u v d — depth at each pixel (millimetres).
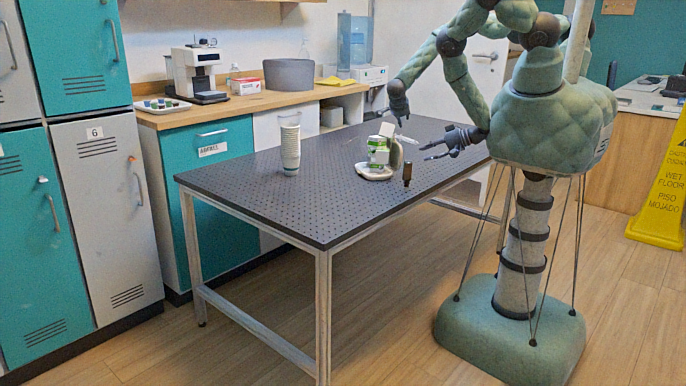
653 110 2856
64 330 1664
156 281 1913
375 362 1779
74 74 1463
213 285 2200
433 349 1854
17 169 1412
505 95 1434
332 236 1260
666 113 2802
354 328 1965
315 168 1784
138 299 1870
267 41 2661
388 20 3226
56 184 1510
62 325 1654
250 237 2211
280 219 1353
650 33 4450
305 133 2314
